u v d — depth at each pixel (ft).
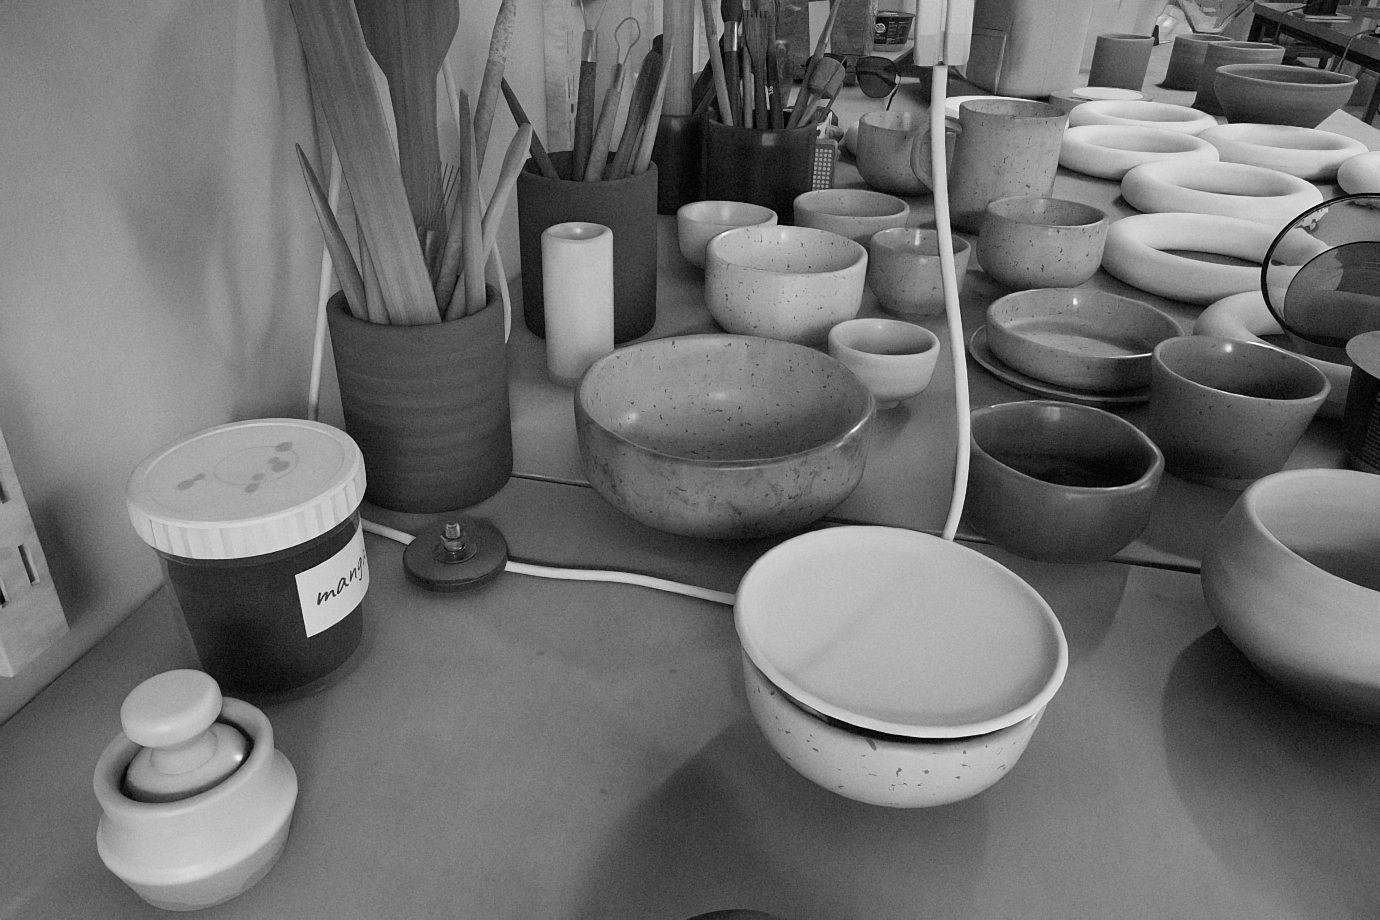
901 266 2.206
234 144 1.422
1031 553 1.408
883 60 4.692
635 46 3.238
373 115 1.210
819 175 3.092
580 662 1.254
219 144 1.391
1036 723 0.999
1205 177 3.307
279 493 1.093
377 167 1.255
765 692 1.011
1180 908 0.973
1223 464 1.642
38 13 1.090
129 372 1.282
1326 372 1.857
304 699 1.186
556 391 1.924
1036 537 1.387
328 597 1.150
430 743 1.130
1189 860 1.021
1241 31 18.820
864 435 1.452
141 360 1.300
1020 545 1.405
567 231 1.898
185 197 1.340
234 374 1.486
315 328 1.677
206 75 1.350
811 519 1.439
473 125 1.343
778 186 2.690
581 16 2.744
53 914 0.938
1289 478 1.305
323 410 1.733
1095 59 4.940
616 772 1.100
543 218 2.006
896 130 3.078
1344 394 1.836
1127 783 1.107
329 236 1.311
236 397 1.497
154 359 1.322
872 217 2.475
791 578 1.134
